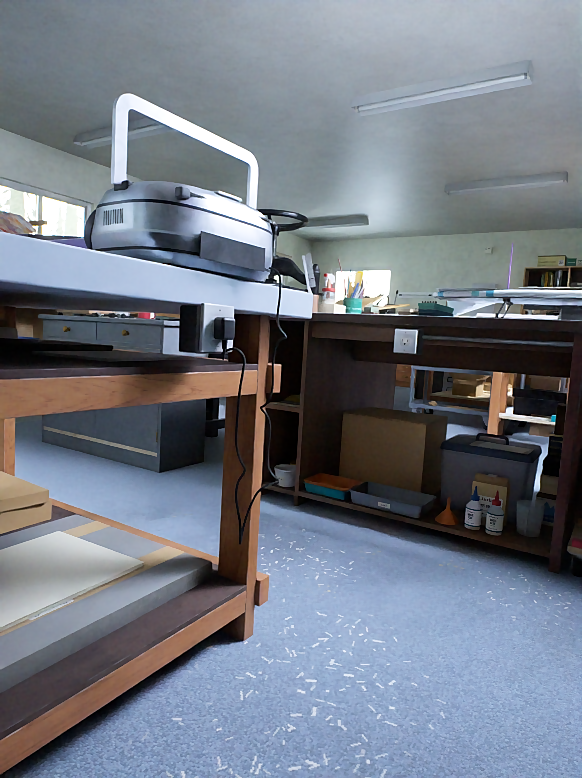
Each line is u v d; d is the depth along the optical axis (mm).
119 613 1010
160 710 998
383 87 3818
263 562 1674
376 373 2814
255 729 964
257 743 931
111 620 995
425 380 5282
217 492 2376
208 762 884
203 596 1156
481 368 2245
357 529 2015
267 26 3148
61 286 685
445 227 8220
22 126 5006
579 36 2988
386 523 2101
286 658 1182
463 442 2118
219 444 3395
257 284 1037
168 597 1124
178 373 964
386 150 5069
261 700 1042
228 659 1166
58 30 3325
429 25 3044
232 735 946
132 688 1054
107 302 1006
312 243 10118
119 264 758
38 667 871
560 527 1707
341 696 1067
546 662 1226
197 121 4639
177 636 1036
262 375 1187
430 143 4827
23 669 848
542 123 4262
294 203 7293
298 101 4126
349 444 2324
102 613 990
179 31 3256
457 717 1026
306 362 2189
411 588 1556
